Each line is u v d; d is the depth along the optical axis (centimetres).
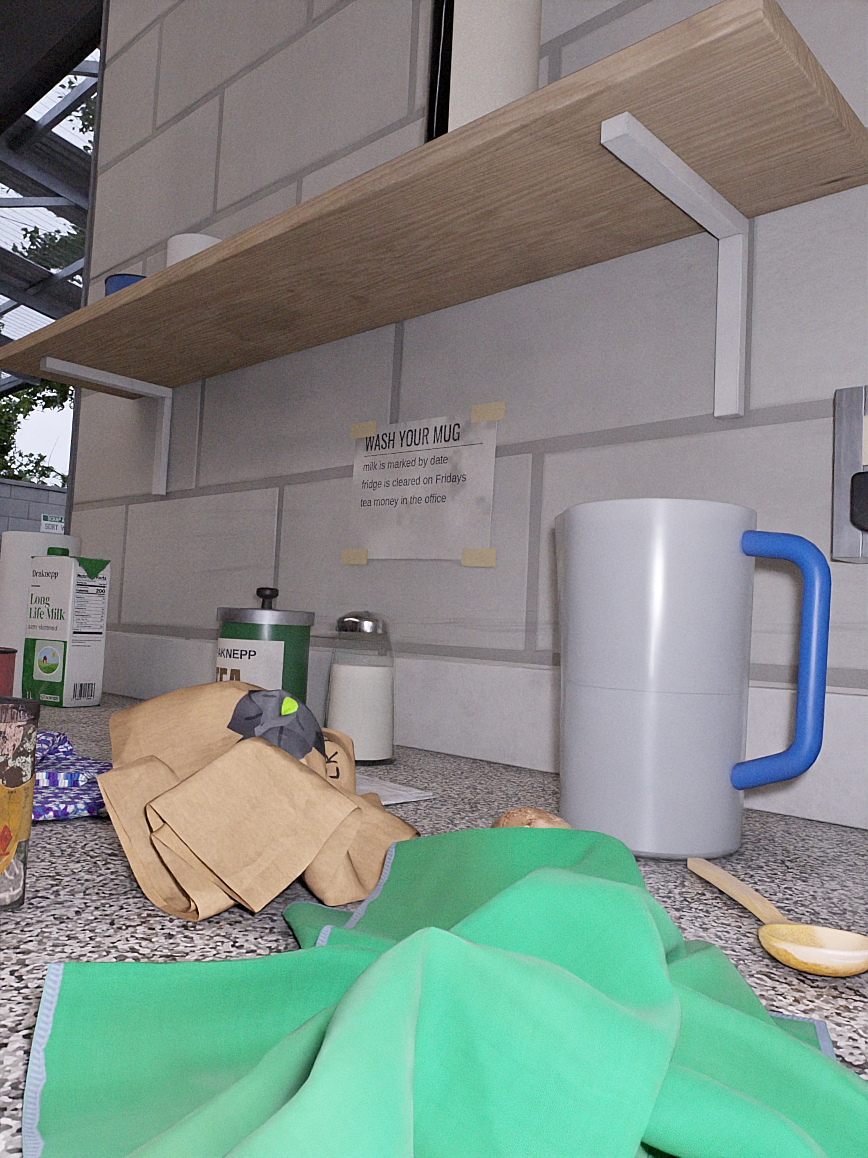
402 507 94.1
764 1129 17.9
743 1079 20.6
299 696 90.5
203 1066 23.1
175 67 137.5
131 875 40.5
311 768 40.7
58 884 38.7
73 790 54.6
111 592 138.5
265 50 120.2
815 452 64.9
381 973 17.0
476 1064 17.6
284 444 110.1
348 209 70.9
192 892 34.8
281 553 108.7
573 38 83.7
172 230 134.0
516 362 85.2
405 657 92.4
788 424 66.5
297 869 34.9
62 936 32.5
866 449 57.4
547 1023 17.2
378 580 96.2
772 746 63.2
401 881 34.6
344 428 102.4
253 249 79.4
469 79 72.9
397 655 93.3
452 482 89.4
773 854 50.5
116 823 38.4
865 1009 29.4
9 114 270.2
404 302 90.6
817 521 64.4
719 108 55.1
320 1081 14.4
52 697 110.1
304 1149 13.6
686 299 73.2
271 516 110.9
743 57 50.2
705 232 72.5
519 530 83.4
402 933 31.8
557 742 75.9
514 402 85.0
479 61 72.9
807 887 43.9
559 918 21.7
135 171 144.1
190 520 124.0
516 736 79.0
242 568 114.3
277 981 24.5
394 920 32.4
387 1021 15.8
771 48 49.4
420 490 92.5
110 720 44.0
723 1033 20.9
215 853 35.3
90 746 78.9
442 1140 17.3
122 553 137.3
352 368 102.2
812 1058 20.0
